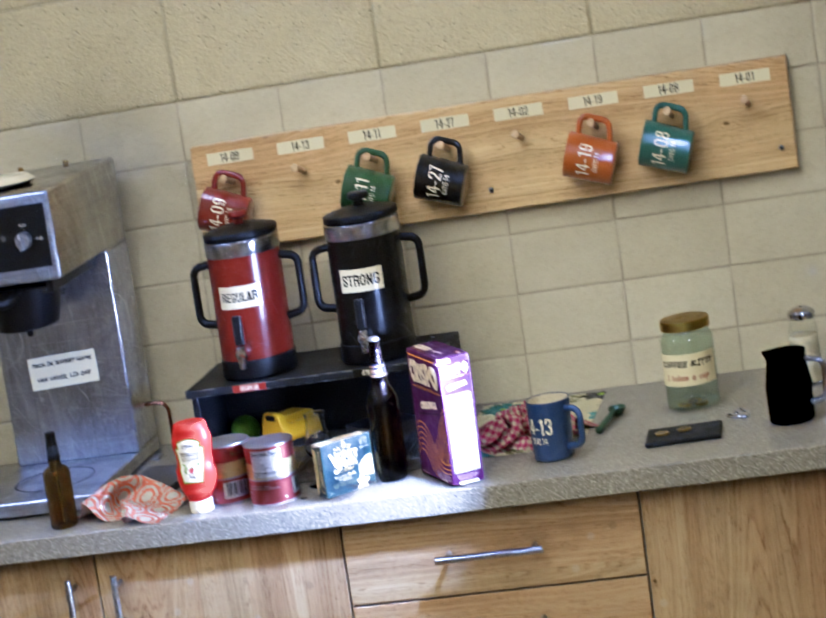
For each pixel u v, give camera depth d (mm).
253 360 4622
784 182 4619
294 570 4344
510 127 4685
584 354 4763
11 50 4892
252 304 4606
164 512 4407
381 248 4547
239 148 4805
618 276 4720
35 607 4464
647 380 4746
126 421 4790
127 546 4359
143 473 4692
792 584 4160
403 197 4755
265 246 4607
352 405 4803
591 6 4635
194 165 4831
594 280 4731
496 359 4803
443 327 4812
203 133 4840
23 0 4868
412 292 4813
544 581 4251
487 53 4693
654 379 4743
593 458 4248
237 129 4824
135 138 4871
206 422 4710
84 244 4615
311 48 4763
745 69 4571
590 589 4236
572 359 4770
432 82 4725
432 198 4675
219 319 4646
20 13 4874
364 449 4334
